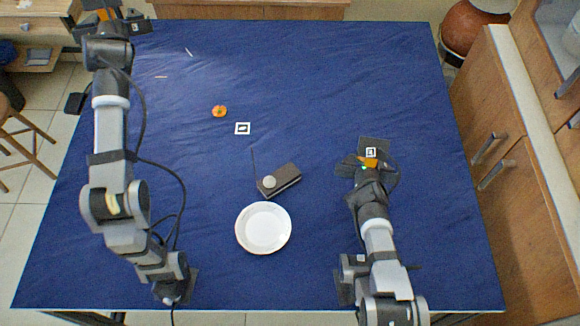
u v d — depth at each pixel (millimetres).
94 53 618
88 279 964
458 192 1103
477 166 1266
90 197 602
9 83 2086
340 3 1490
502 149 1114
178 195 1089
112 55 635
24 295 941
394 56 1389
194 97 1278
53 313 1034
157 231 1032
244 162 1149
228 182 1113
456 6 1681
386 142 835
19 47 2254
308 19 1574
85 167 1134
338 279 967
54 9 1525
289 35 1442
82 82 2324
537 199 947
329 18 1568
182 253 857
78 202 1074
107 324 1338
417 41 1432
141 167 1136
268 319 1633
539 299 930
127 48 651
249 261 993
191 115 1239
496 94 1153
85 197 600
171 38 1427
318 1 1487
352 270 808
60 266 980
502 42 1203
